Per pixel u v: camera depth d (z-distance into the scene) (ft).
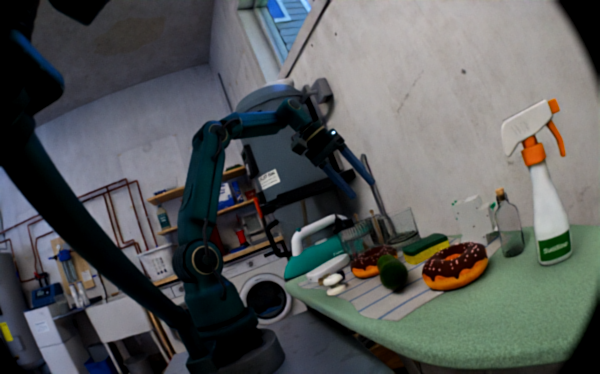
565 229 0.738
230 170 8.996
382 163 3.203
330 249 2.965
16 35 0.187
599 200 0.993
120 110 9.430
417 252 1.698
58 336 6.056
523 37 1.202
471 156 2.026
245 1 5.477
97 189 8.601
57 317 6.150
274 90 3.703
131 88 9.666
